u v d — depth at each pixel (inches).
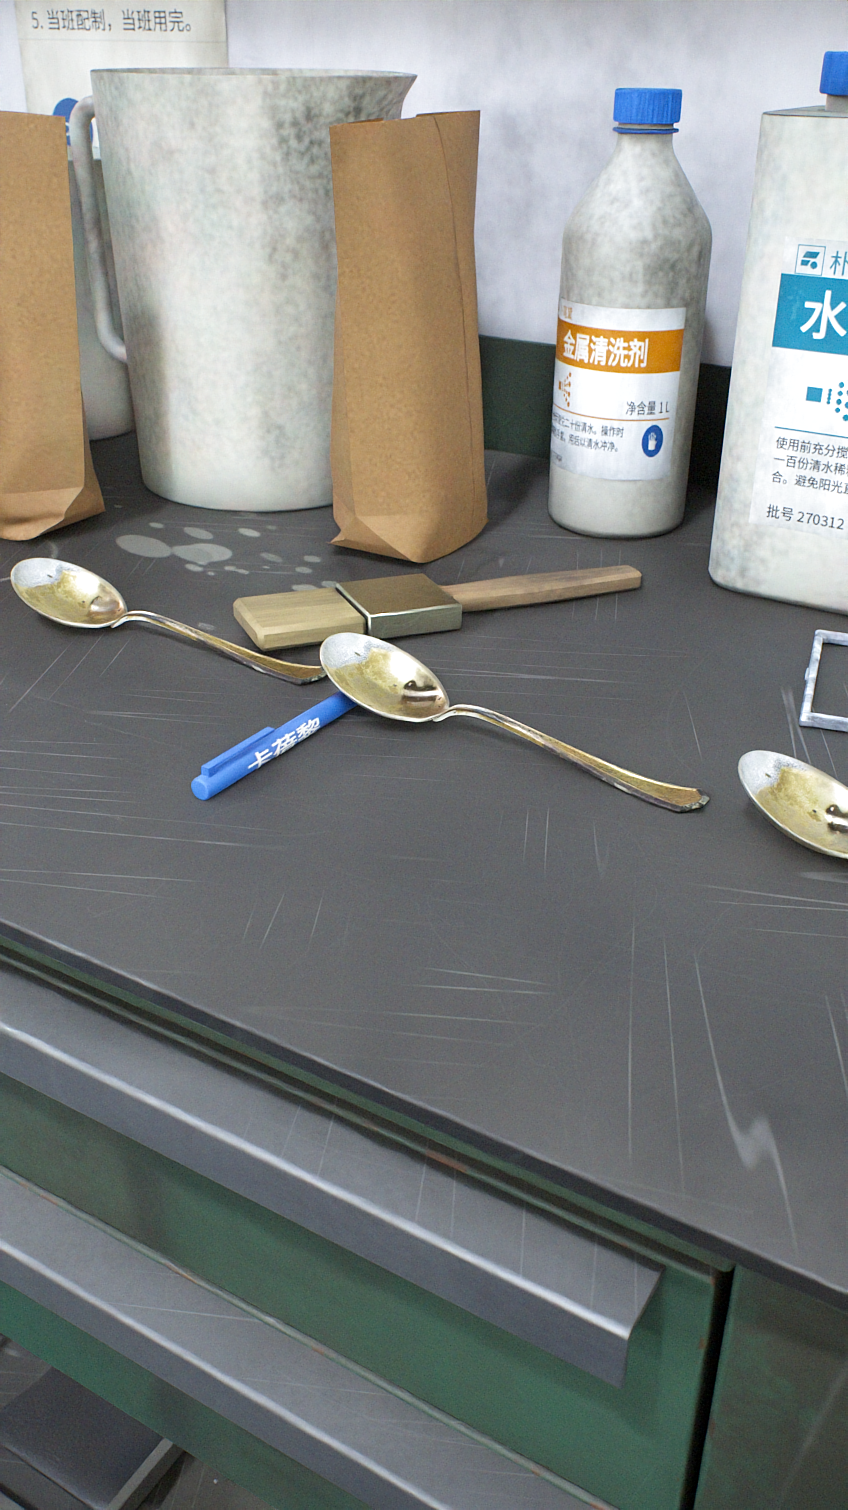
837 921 17.75
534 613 27.12
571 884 18.46
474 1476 18.39
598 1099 14.73
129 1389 23.93
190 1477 36.13
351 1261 18.63
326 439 32.19
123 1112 18.09
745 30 30.45
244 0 36.71
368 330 26.71
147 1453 36.36
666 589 28.37
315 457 32.25
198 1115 17.39
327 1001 16.17
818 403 25.51
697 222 28.23
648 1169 13.82
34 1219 22.29
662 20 31.29
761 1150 14.07
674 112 27.72
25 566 26.63
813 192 24.05
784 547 27.05
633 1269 15.28
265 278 29.83
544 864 18.90
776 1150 14.08
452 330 28.26
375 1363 19.37
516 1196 16.23
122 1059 18.32
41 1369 38.91
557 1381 17.29
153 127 28.63
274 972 16.66
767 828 19.82
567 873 18.70
